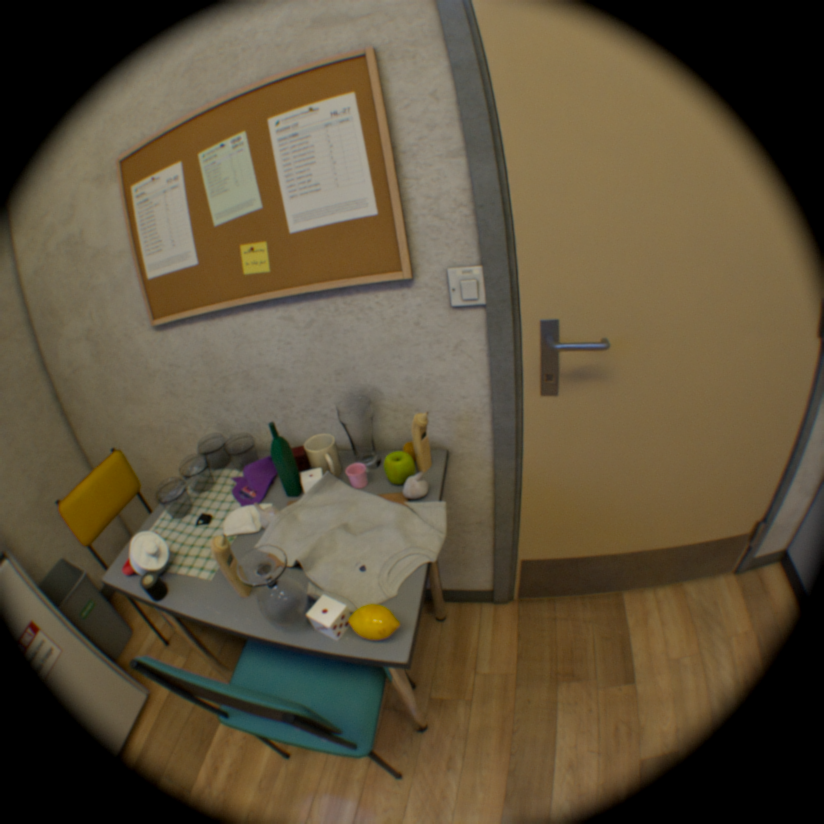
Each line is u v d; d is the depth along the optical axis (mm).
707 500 988
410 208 775
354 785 794
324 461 977
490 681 1087
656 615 1124
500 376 920
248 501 960
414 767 842
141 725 909
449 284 839
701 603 1085
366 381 1008
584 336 841
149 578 697
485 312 863
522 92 593
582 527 1124
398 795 754
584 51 500
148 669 497
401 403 1021
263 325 979
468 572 1313
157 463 1362
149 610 1453
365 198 767
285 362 1023
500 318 851
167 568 773
